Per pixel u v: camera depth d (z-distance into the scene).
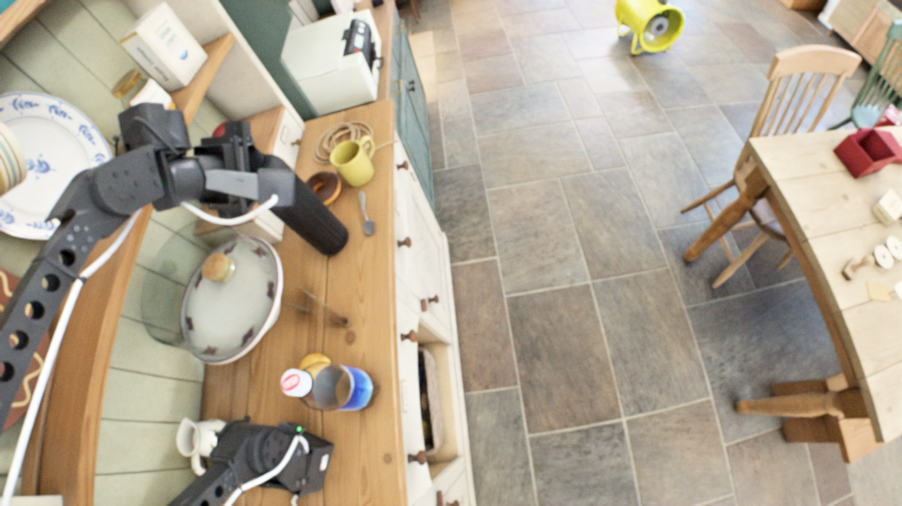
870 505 0.817
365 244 0.705
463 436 1.225
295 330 0.643
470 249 1.668
